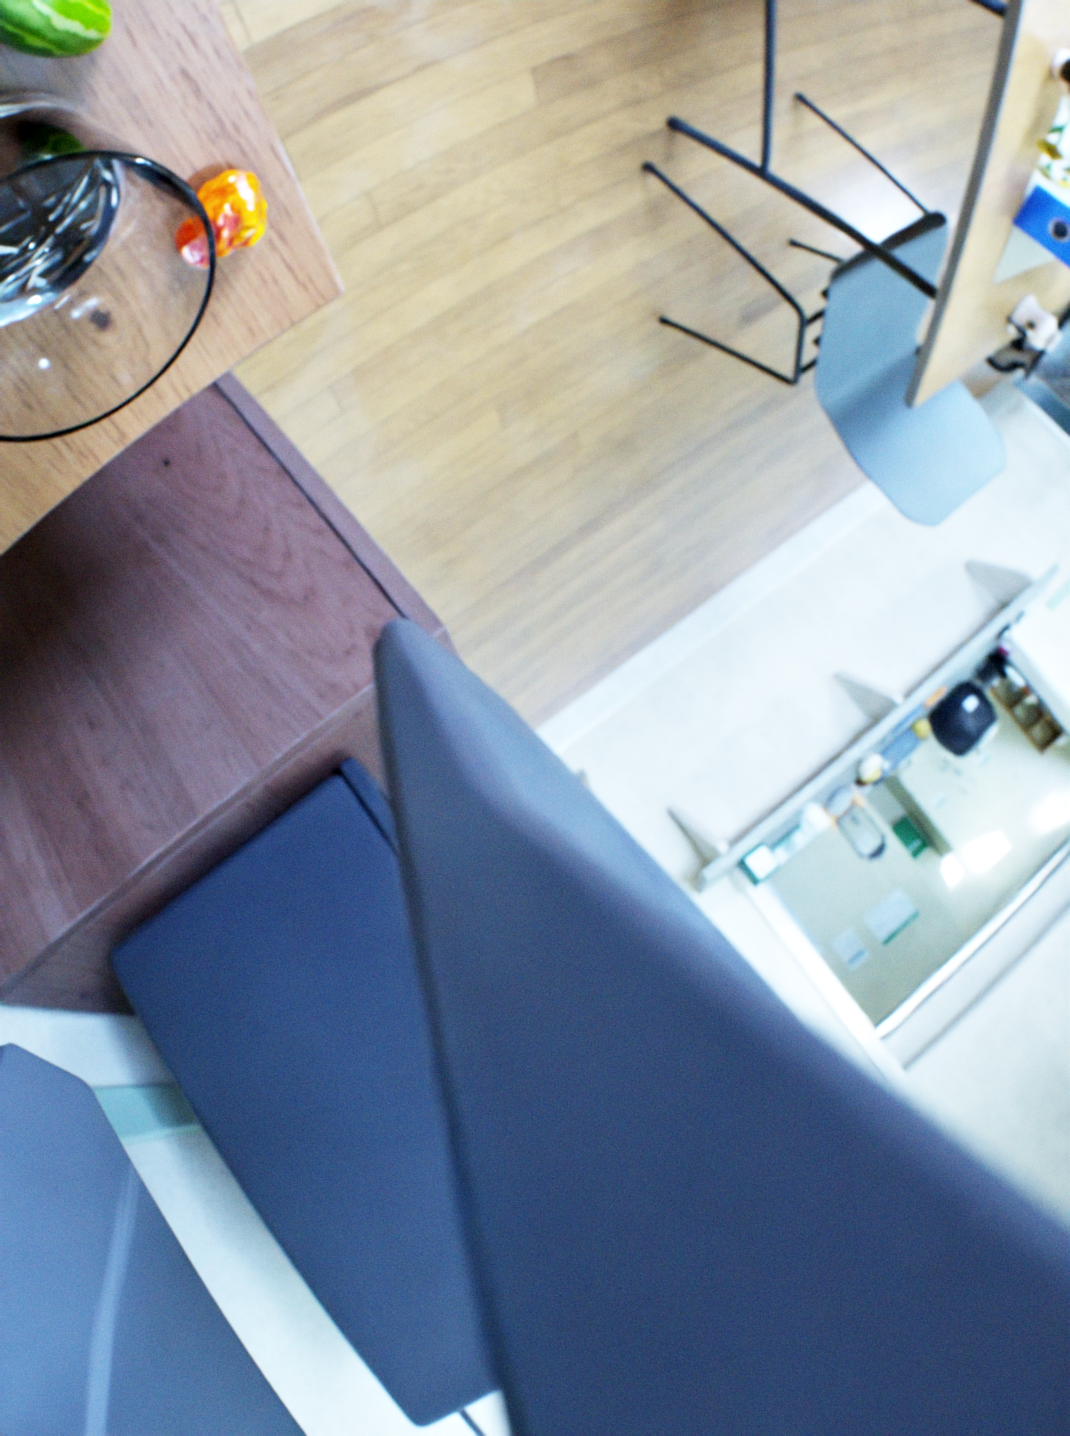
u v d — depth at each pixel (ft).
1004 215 2.640
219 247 0.869
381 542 6.429
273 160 0.868
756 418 8.197
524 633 9.141
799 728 11.116
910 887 22.762
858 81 4.519
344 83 3.105
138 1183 0.298
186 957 2.081
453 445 5.974
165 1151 2.461
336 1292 1.818
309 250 1.024
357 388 4.973
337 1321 1.803
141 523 2.234
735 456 8.634
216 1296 2.121
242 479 2.203
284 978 2.024
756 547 11.146
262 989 2.027
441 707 0.168
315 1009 1.993
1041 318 3.434
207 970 2.063
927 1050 9.830
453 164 3.870
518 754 0.190
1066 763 29.679
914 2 3.880
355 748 2.187
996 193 2.464
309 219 0.979
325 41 2.845
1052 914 10.208
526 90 3.622
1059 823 29.221
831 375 5.128
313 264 1.049
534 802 0.174
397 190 3.848
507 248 4.625
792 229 5.811
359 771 2.116
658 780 11.300
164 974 2.081
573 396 6.272
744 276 6.065
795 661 11.339
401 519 6.342
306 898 2.062
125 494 2.275
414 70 3.214
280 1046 1.986
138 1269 0.273
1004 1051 9.580
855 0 3.744
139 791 2.029
